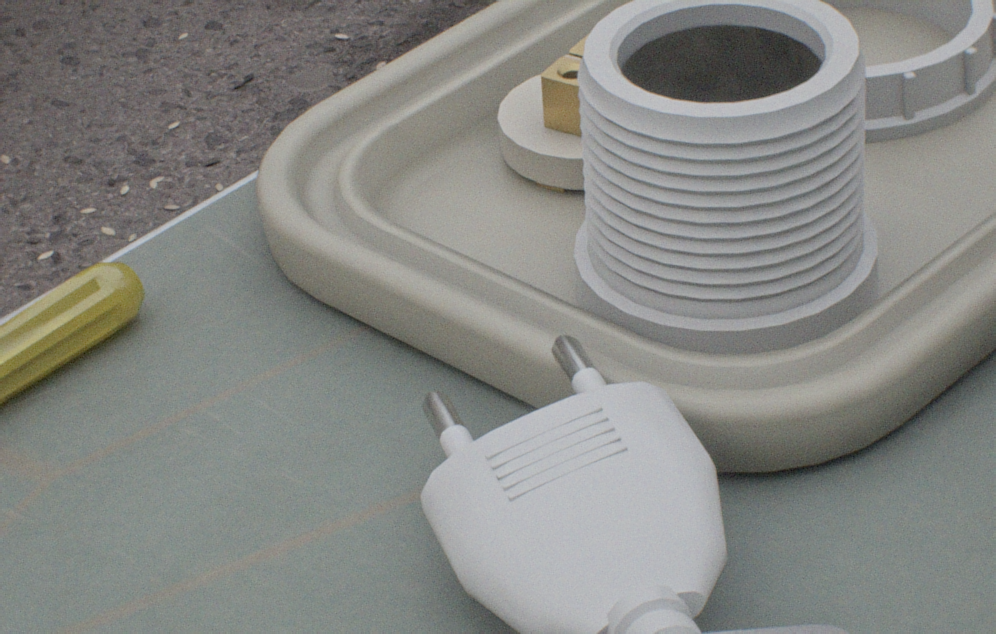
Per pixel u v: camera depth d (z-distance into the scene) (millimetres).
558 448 333
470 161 425
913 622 331
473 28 439
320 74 1989
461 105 428
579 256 386
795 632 293
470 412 374
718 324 370
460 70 437
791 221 364
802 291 371
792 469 358
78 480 367
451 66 436
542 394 367
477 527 329
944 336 360
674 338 372
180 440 373
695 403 350
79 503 363
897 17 454
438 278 388
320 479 363
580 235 391
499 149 427
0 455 373
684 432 335
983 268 380
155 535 356
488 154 426
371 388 380
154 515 359
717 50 384
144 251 414
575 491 327
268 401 379
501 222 410
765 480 356
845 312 375
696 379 361
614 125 362
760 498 353
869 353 365
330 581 345
